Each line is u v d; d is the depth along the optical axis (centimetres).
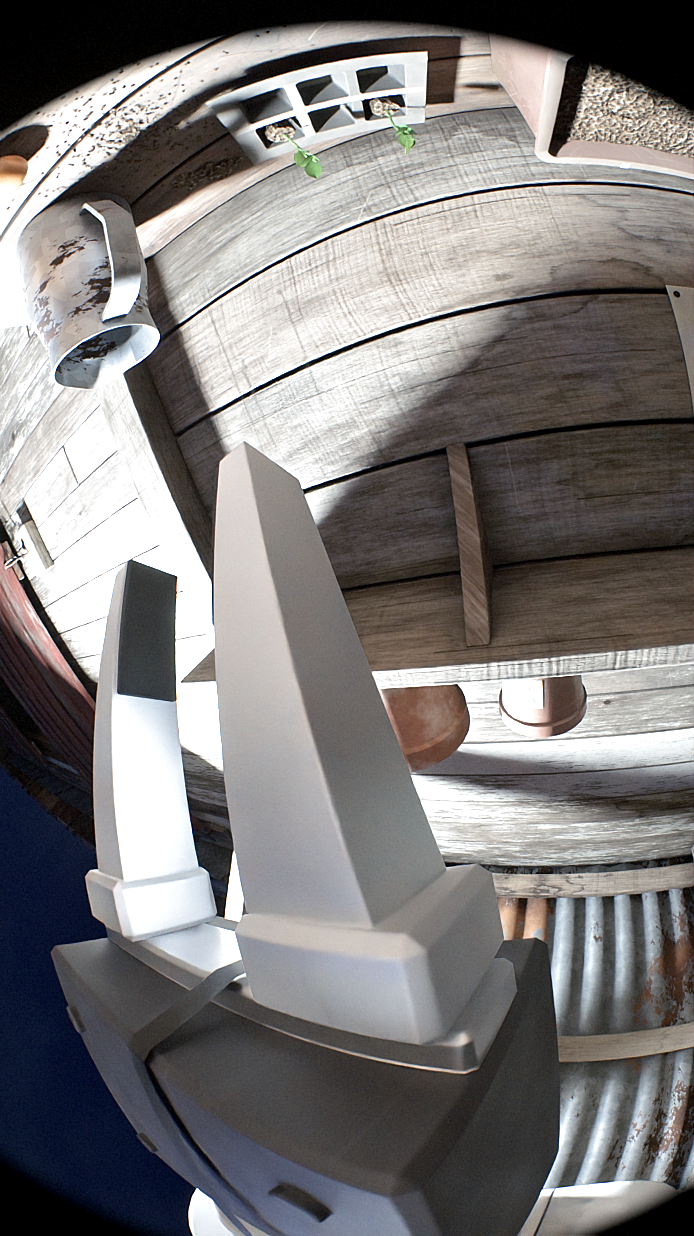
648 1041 28.6
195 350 33.5
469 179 14.8
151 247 23.2
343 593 48.7
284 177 17.3
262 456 5.7
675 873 60.4
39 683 110.3
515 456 32.4
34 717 140.9
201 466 43.2
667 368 21.2
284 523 5.1
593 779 60.5
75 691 97.5
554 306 22.0
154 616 7.5
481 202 16.5
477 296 23.8
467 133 9.9
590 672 24.6
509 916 73.7
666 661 21.8
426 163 14.2
